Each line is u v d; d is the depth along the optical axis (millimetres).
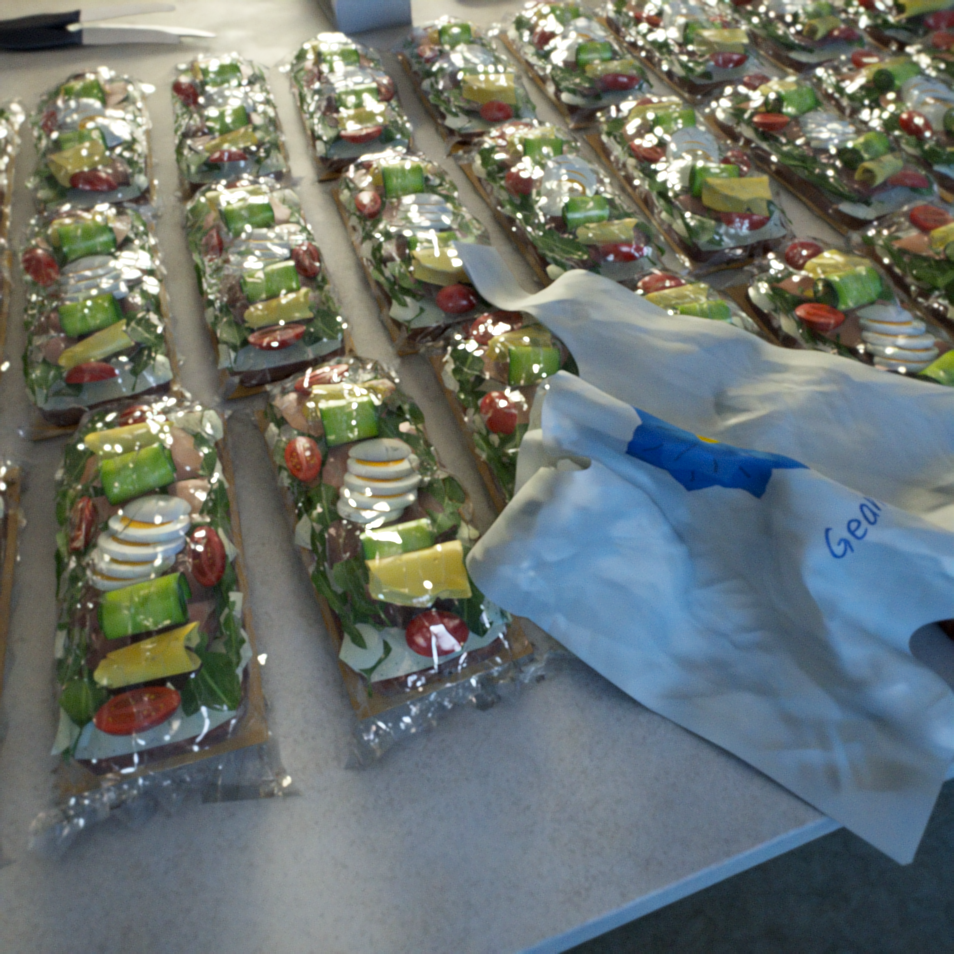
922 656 428
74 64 909
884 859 1221
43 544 480
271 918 350
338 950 342
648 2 924
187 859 366
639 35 900
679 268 653
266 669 426
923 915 1172
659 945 1149
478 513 492
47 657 432
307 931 347
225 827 374
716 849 367
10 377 575
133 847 369
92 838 372
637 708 410
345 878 360
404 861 364
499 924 348
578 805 380
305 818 377
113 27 933
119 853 368
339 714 410
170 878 361
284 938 345
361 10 946
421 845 369
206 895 356
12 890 358
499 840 370
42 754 398
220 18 991
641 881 358
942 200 715
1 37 921
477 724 406
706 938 1154
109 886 359
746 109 771
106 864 365
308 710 411
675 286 581
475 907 352
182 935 346
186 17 994
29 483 511
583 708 411
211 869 363
